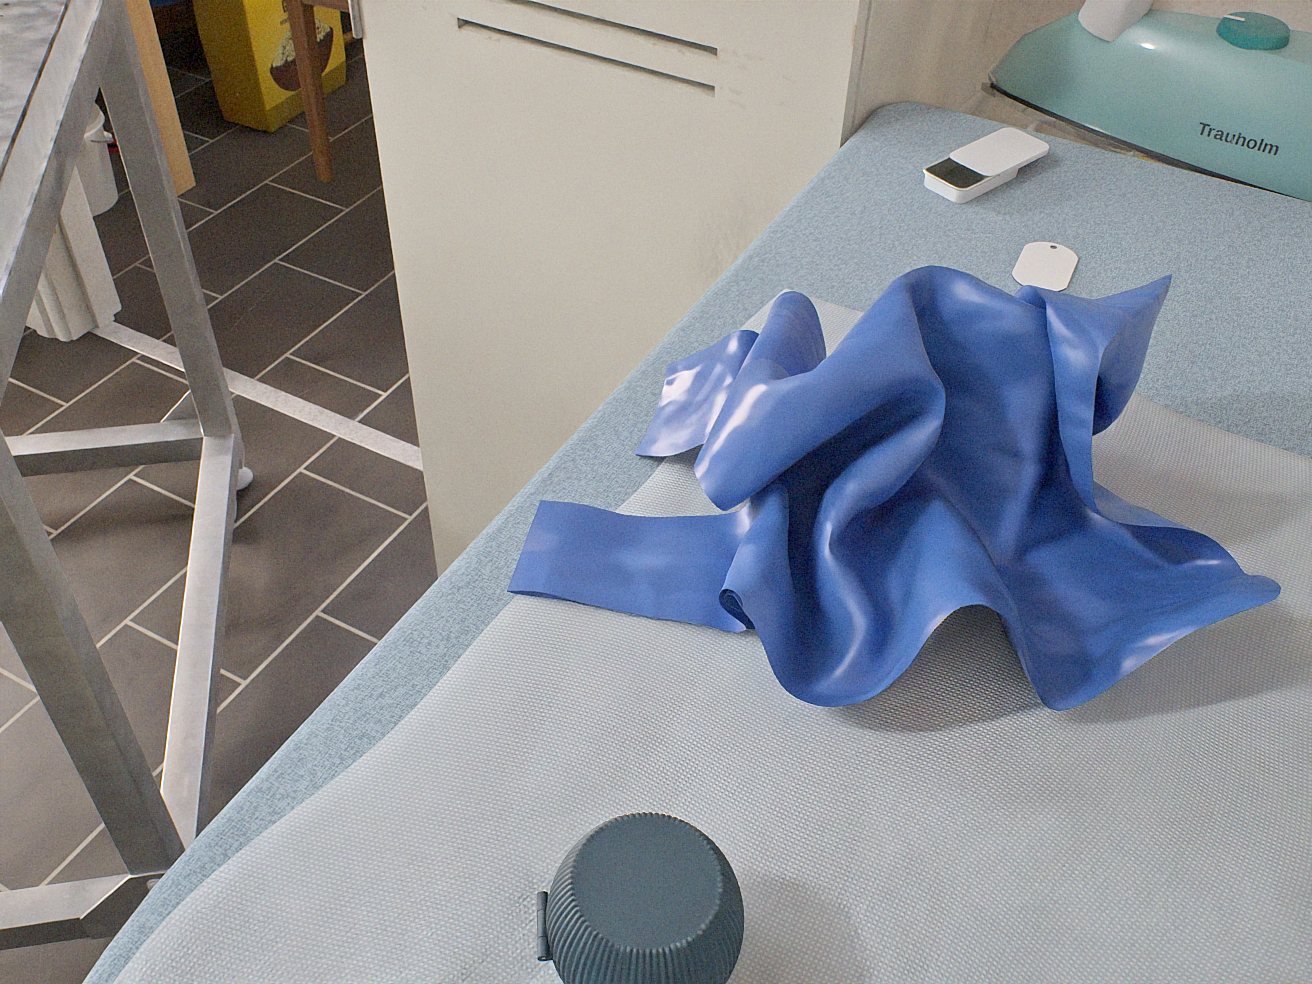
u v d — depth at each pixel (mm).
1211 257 679
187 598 1492
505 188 937
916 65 861
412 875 399
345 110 2646
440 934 385
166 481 1803
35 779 1436
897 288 476
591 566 494
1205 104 754
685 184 853
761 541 459
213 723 1397
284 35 2496
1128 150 792
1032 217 705
